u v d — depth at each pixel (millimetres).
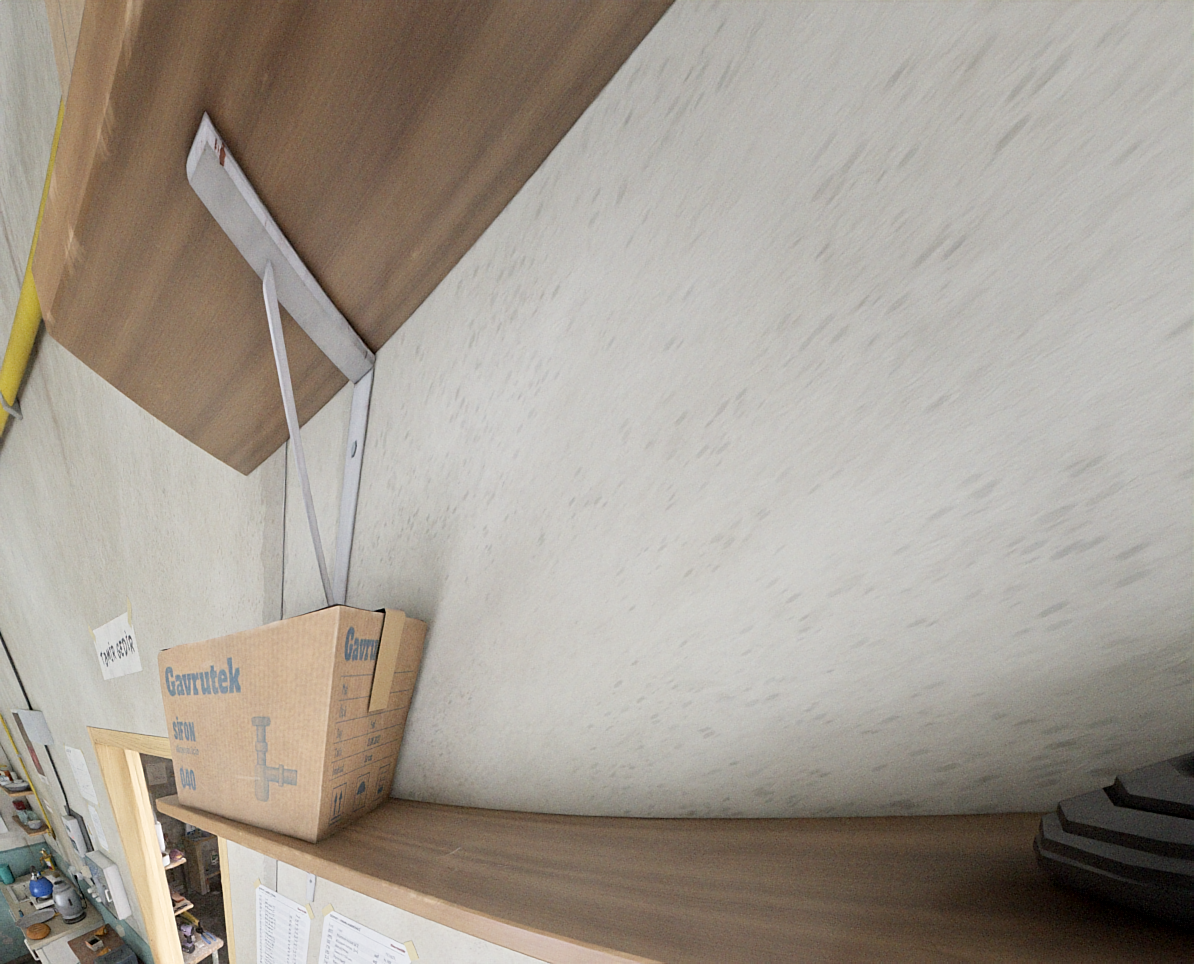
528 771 365
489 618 350
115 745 1165
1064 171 228
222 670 340
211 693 364
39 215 590
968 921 191
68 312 326
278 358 308
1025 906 197
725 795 304
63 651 1185
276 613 514
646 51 270
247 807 395
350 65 239
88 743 1364
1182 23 219
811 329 254
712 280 265
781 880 228
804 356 256
